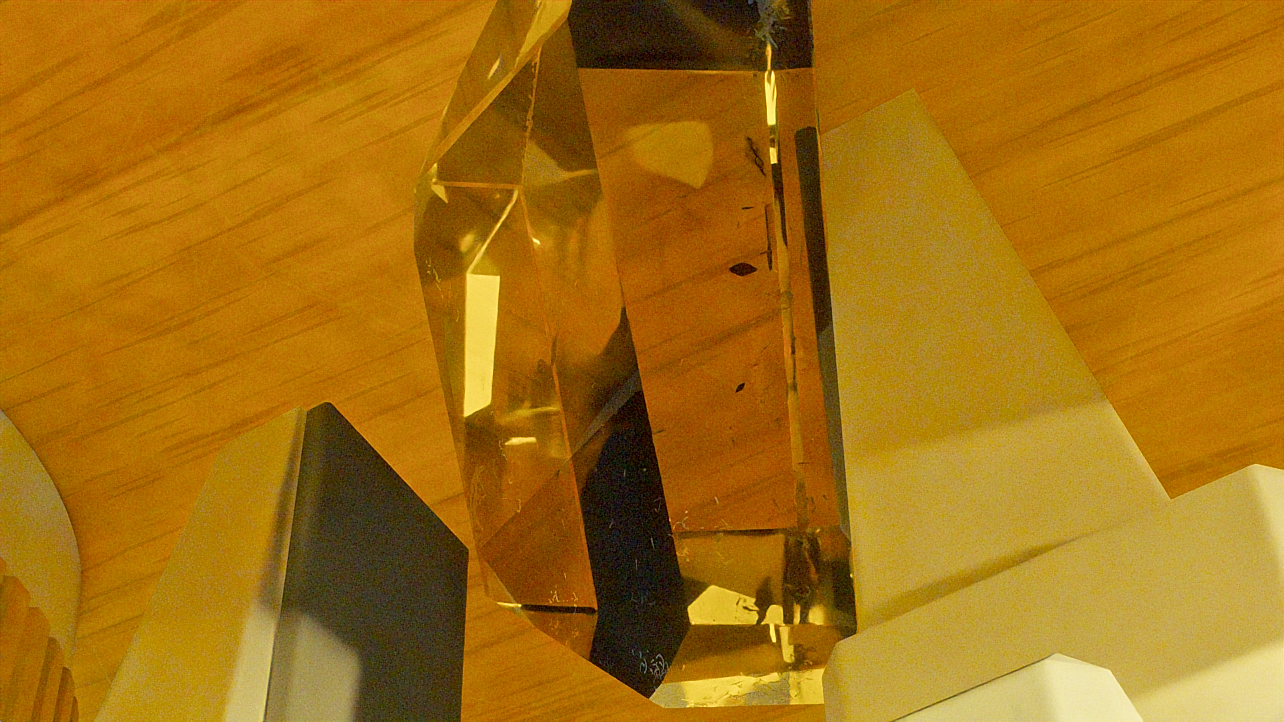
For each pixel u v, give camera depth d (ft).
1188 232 0.529
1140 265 0.537
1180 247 0.533
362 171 0.521
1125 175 0.516
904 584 0.306
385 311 0.554
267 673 0.398
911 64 0.494
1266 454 0.587
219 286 0.549
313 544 0.419
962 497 0.313
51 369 0.573
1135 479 0.296
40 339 0.565
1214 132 0.506
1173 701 0.253
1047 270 0.539
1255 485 0.265
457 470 0.598
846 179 0.394
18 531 0.572
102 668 0.669
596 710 0.679
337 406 0.581
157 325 0.560
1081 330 0.554
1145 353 0.560
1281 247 0.532
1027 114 0.504
